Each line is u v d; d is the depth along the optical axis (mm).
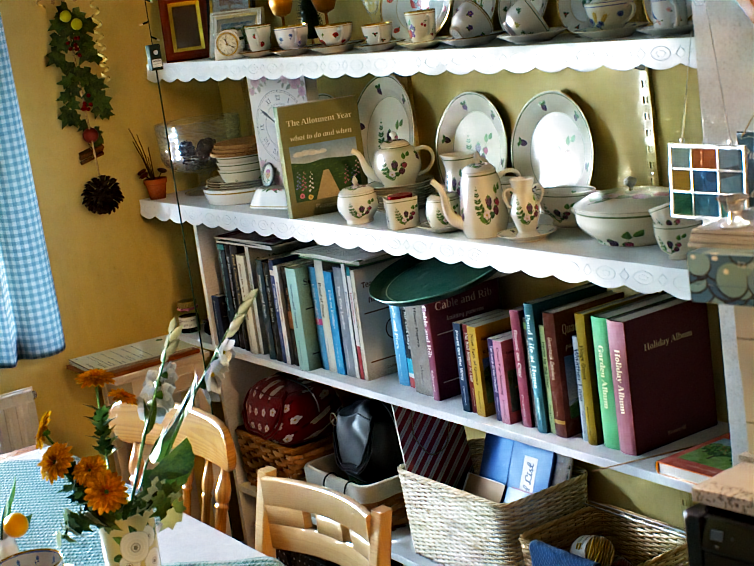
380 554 2440
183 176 4318
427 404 3284
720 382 2905
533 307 2927
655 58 2541
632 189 2746
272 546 2735
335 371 3645
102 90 4112
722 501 1768
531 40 2864
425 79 3491
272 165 3782
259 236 3894
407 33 3443
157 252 4295
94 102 4108
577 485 3250
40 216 4089
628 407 2766
